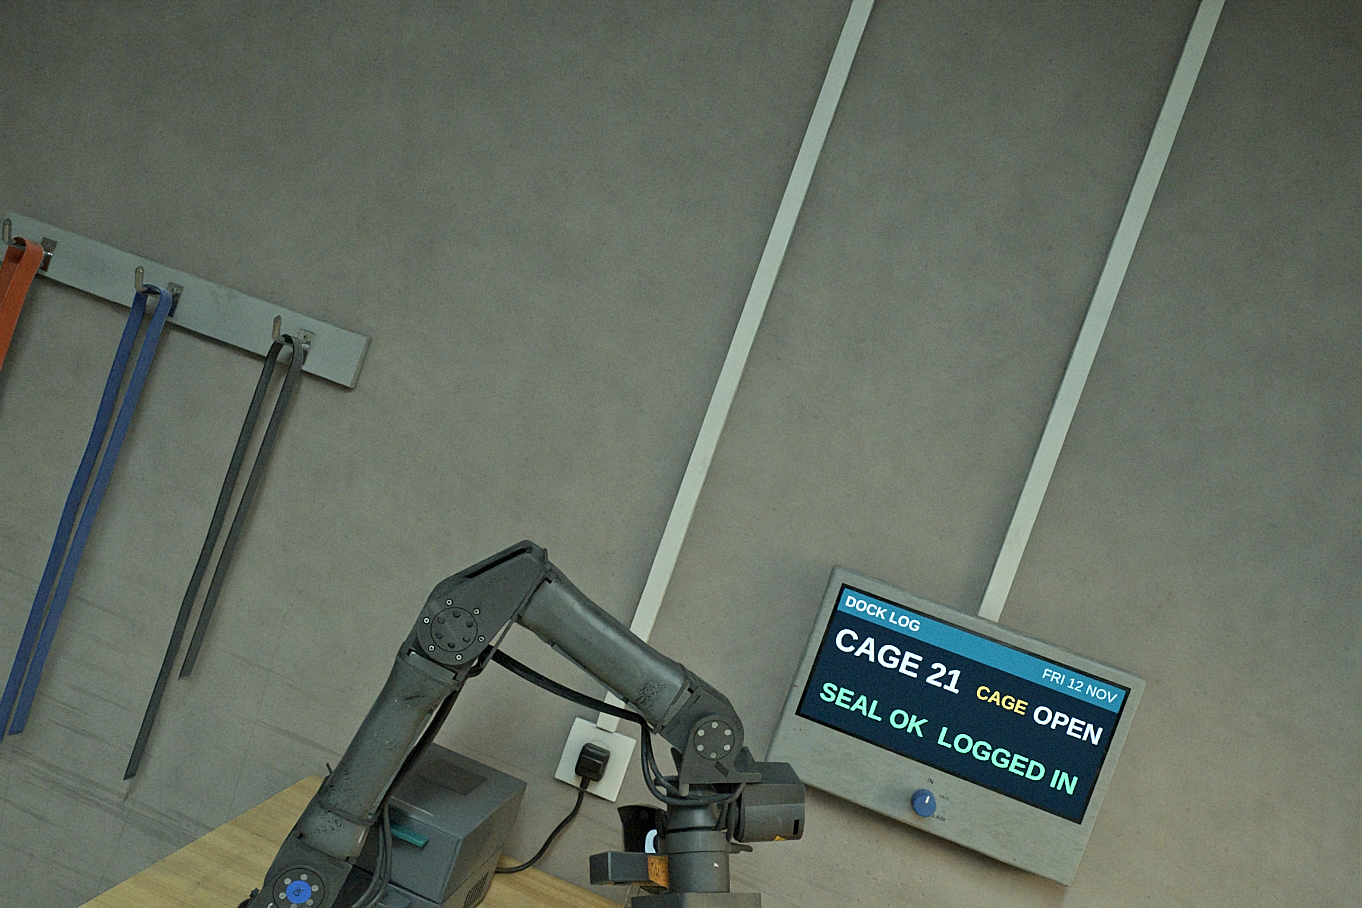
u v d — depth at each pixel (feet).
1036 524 4.202
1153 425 4.147
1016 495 4.215
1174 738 4.117
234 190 4.705
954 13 4.281
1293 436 4.075
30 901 4.785
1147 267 4.160
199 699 4.687
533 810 4.468
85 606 4.772
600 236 4.469
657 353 4.427
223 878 3.592
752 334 4.320
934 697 4.098
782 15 4.378
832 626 4.157
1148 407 4.151
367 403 4.601
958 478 4.247
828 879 4.292
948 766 4.087
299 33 4.675
